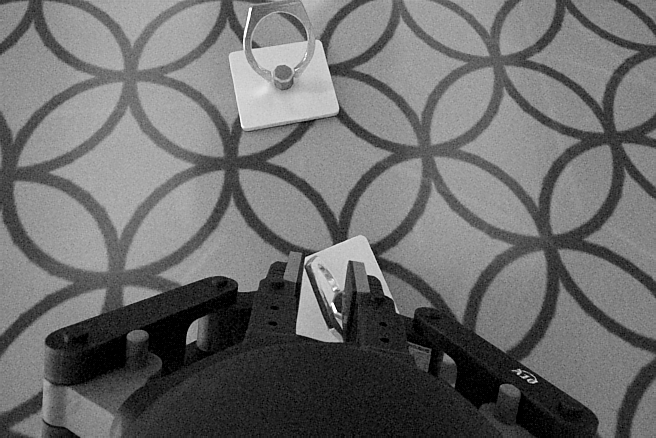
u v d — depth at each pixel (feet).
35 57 0.856
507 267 0.765
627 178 0.844
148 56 0.875
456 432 0.187
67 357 0.341
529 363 0.709
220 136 0.822
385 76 0.896
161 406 0.212
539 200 0.816
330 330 0.574
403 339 0.397
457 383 0.443
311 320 0.698
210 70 0.874
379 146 0.836
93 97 0.833
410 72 0.904
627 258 0.785
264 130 0.833
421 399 0.197
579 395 0.697
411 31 0.943
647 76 0.935
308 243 0.757
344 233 0.768
